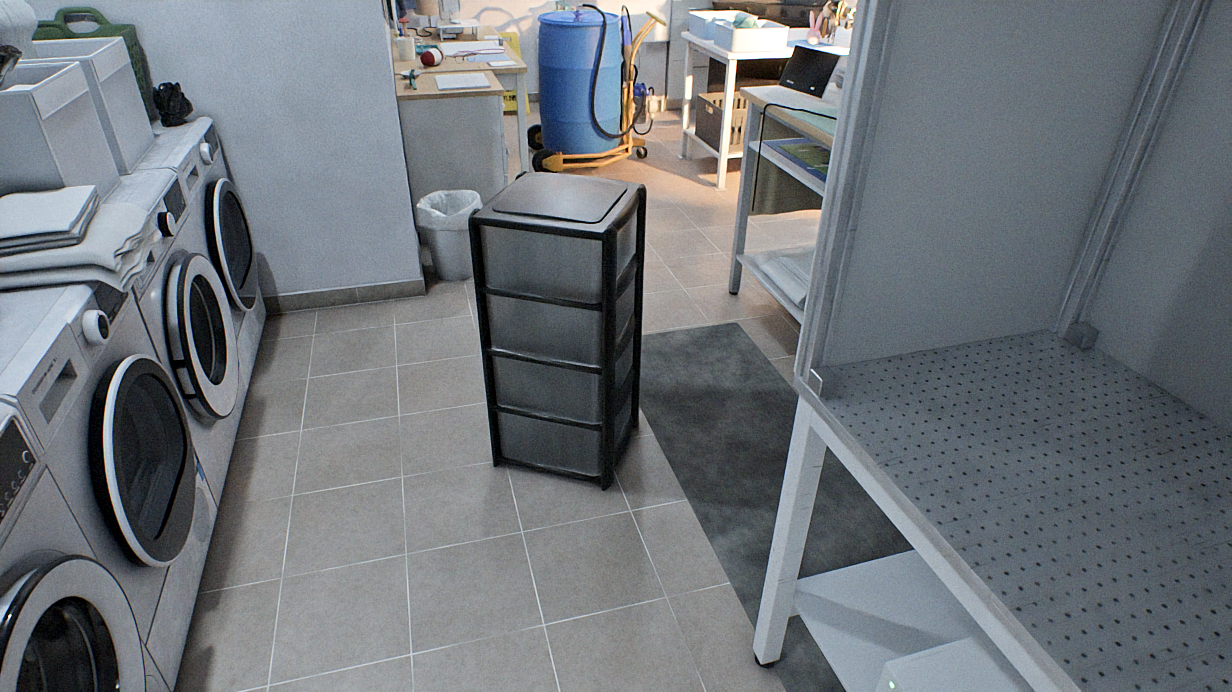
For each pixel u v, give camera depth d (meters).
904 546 2.022
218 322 2.273
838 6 3.807
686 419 2.503
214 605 1.838
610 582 1.915
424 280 3.387
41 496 1.212
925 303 1.313
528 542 2.031
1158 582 0.912
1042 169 1.229
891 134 1.105
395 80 3.583
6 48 1.659
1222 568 0.933
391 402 2.579
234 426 2.382
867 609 1.565
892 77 1.055
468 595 1.875
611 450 2.155
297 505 2.142
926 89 1.082
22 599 1.044
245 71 2.614
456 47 4.351
